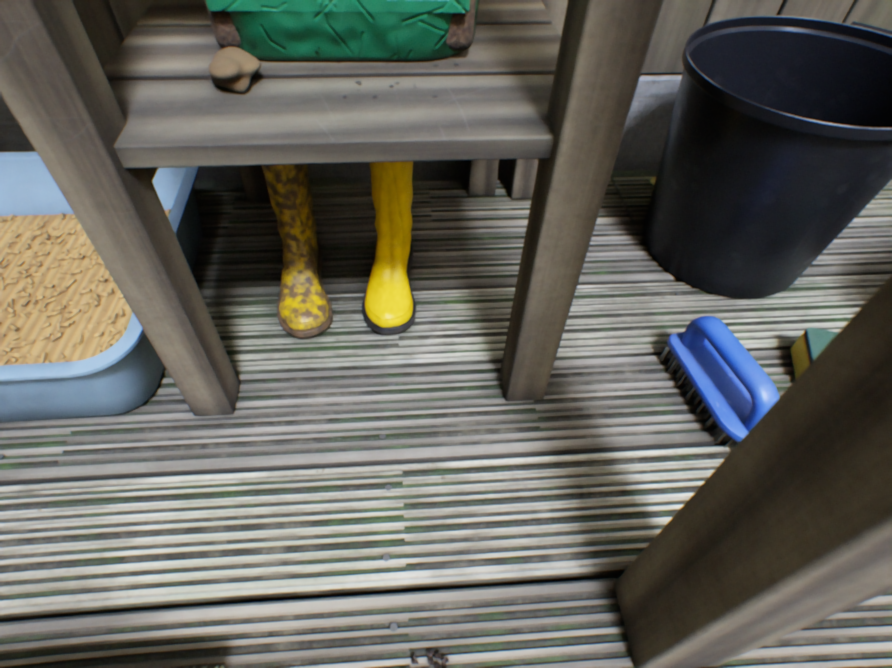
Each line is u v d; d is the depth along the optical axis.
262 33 0.430
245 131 0.379
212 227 0.809
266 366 0.643
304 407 0.606
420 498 0.541
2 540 0.507
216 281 0.738
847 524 0.224
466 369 0.645
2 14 0.292
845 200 0.591
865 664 0.455
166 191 0.769
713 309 0.717
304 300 0.667
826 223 0.618
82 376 0.520
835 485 0.229
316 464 0.568
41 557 0.497
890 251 0.802
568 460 0.571
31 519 0.522
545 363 0.564
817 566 0.244
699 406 0.617
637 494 0.550
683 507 0.357
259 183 0.821
